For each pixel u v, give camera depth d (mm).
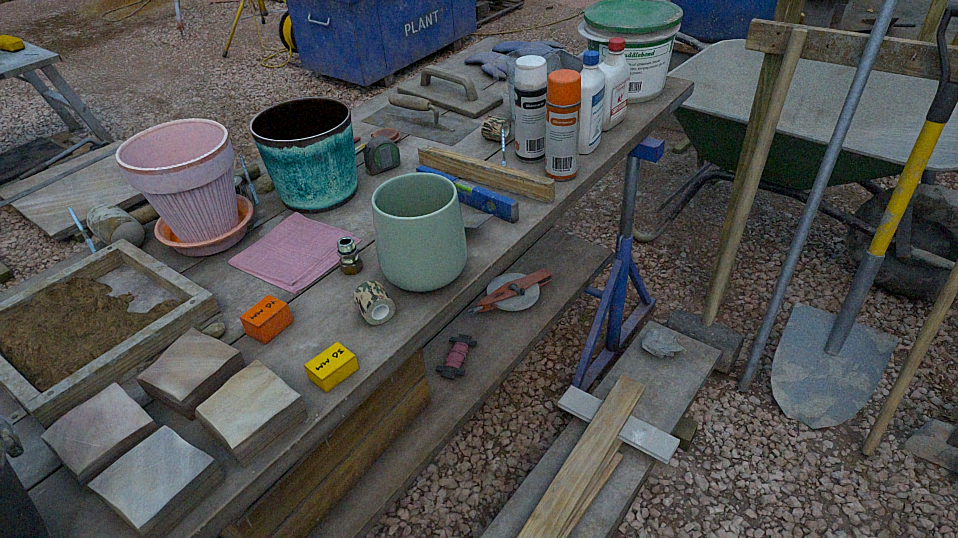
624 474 1475
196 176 1014
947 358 1854
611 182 2706
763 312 2048
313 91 3669
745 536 1479
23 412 869
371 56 3454
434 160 1307
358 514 1274
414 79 1669
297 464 1142
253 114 3484
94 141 3091
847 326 1617
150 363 928
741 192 1635
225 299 1035
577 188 1244
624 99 1405
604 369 1865
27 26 4976
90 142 3082
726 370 1793
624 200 1562
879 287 2111
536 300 1727
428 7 3681
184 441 764
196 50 4346
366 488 1319
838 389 1654
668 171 2750
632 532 1499
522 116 1260
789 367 1710
